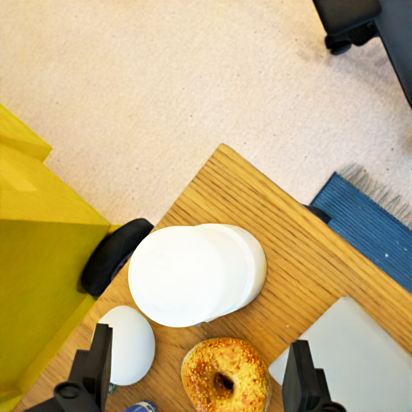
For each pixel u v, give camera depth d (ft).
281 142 4.597
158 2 4.916
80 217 3.881
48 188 3.962
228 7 4.748
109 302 2.266
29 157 4.295
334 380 1.806
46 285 3.991
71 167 5.087
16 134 4.233
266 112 4.637
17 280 3.606
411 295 1.986
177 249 1.611
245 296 1.929
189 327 2.176
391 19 2.864
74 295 4.514
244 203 2.134
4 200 3.253
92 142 5.040
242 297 1.927
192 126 4.800
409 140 4.333
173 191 4.826
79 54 5.103
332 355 1.810
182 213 2.197
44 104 5.181
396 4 2.858
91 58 5.070
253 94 4.670
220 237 1.786
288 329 2.076
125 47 4.985
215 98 4.754
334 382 1.806
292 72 4.590
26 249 3.442
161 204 4.851
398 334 1.973
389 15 2.867
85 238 3.994
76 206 4.028
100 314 2.275
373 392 1.772
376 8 2.199
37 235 3.437
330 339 1.813
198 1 4.819
